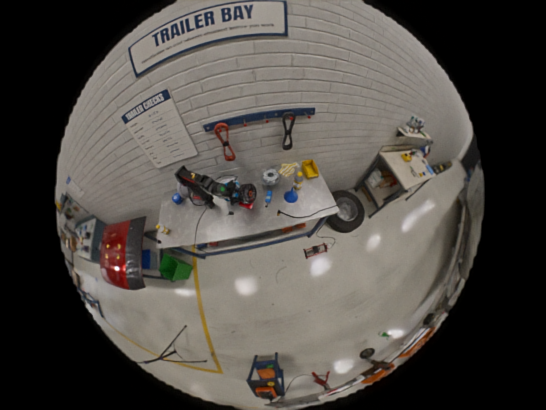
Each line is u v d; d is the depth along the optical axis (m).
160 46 0.270
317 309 1.306
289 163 1.321
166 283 1.466
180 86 0.534
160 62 0.354
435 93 0.519
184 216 1.069
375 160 1.607
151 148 0.780
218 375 0.696
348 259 1.610
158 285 1.430
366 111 0.917
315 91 0.753
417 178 1.187
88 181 0.629
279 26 0.358
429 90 0.535
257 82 0.653
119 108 0.424
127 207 1.212
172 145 0.837
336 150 1.307
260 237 1.640
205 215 1.070
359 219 1.708
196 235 0.982
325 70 0.618
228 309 1.347
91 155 0.493
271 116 0.865
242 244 1.600
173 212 1.092
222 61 0.495
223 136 0.928
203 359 0.856
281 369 0.824
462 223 0.997
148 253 1.292
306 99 0.802
